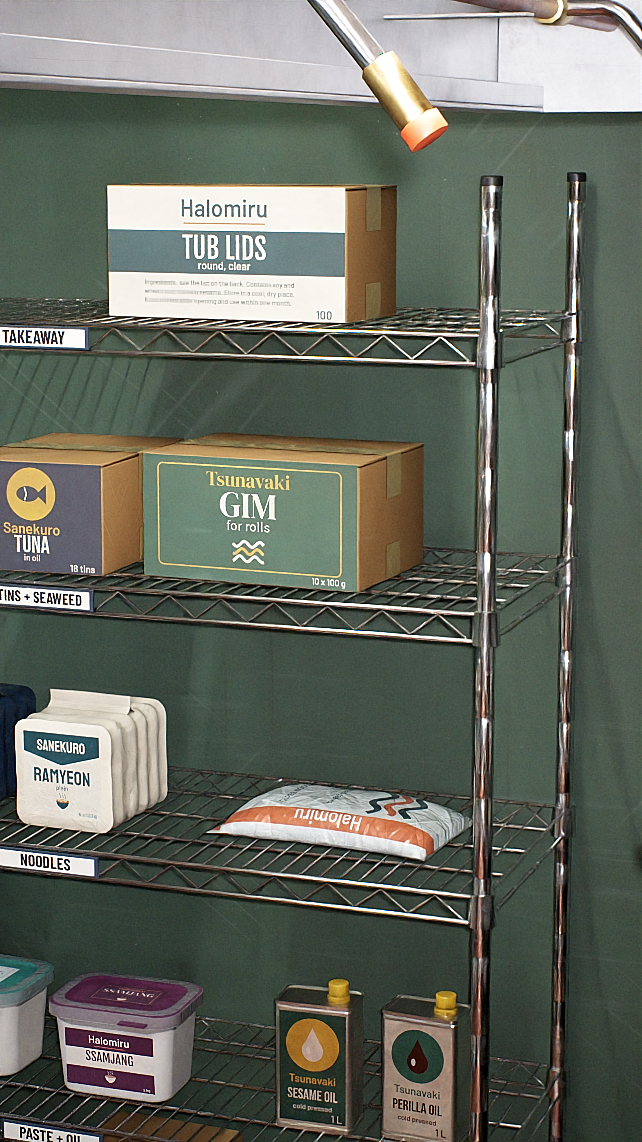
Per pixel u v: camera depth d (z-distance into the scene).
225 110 3.208
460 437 3.171
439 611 2.756
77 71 1.133
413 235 3.145
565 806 3.168
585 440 3.110
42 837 3.511
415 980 3.335
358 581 2.860
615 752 3.171
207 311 2.898
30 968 3.275
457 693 3.237
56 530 2.980
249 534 2.907
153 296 2.924
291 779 3.325
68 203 3.315
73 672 3.444
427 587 3.225
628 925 3.207
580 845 3.212
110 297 2.949
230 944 3.430
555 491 3.137
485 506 2.711
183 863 2.935
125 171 3.276
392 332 2.716
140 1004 3.136
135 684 3.411
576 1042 3.264
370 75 1.048
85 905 3.506
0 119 3.330
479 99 1.780
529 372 3.121
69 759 3.055
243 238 2.861
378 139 3.138
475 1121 2.852
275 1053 3.302
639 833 3.179
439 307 3.127
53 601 2.930
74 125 3.291
